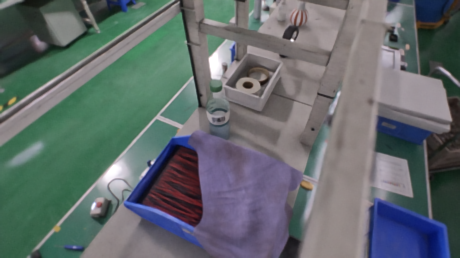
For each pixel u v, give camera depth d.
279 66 0.882
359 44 0.170
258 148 0.723
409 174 1.223
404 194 1.150
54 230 1.019
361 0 0.400
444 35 3.647
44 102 0.352
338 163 0.104
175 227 0.509
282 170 0.511
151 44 3.346
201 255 0.533
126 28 3.620
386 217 1.067
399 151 1.314
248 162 0.537
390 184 1.183
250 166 0.533
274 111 0.825
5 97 2.614
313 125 0.661
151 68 2.993
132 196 0.584
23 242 1.680
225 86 0.804
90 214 1.034
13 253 1.634
